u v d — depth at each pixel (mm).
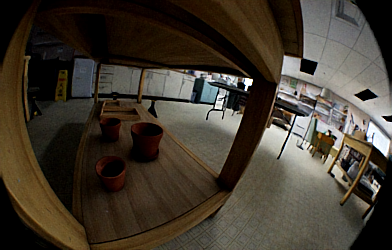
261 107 327
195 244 326
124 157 441
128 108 979
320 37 816
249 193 689
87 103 1524
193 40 173
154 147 474
